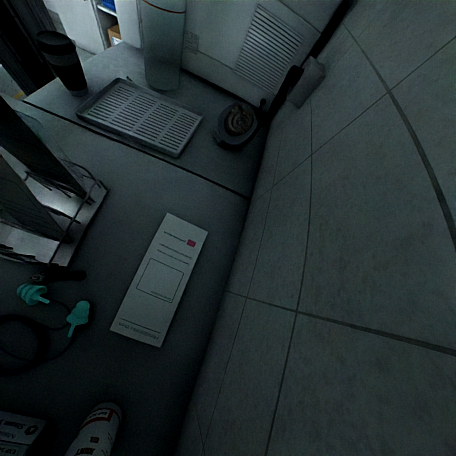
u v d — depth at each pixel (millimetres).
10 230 203
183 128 382
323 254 125
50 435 154
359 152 122
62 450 153
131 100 352
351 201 116
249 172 411
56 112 279
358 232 101
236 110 352
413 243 68
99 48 1267
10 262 193
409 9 108
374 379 59
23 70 506
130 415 193
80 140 283
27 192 136
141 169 315
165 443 194
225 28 317
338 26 260
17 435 130
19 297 187
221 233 338
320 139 190
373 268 83
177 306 269
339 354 79
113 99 336
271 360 123
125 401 197
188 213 325
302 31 285
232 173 391
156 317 242
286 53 330
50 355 181
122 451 174
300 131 259
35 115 261
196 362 249
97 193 267
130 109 345
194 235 306
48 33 213
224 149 406
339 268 105
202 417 172
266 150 428
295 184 214
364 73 145
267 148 426
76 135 283
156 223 297
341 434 59
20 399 154
